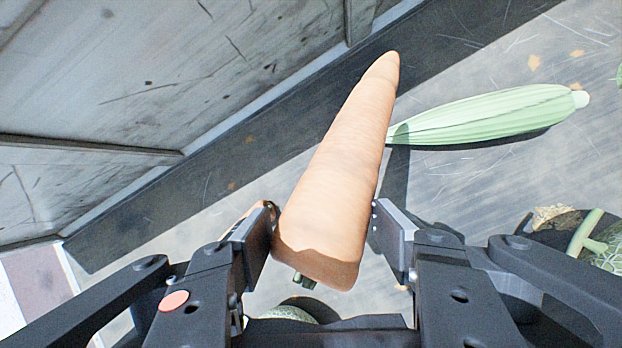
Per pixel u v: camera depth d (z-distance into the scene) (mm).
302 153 347
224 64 241
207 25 188
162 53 191
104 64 175
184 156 385
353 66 325
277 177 357
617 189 264
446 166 303
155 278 58
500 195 290
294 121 348
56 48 149
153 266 60
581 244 173
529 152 281
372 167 106
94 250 448
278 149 355
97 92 195
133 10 150
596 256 169
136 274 57
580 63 267
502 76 285
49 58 152
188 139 357
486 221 294
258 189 365
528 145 281
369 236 328
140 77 203
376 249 327
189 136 349
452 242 59
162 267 60
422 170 310
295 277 96
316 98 339
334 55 322
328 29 273
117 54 173
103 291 51
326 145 112
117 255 435
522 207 285
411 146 312
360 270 333
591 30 264
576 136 270
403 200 316
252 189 367
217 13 182
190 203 395
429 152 307
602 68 263
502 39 284
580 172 271
